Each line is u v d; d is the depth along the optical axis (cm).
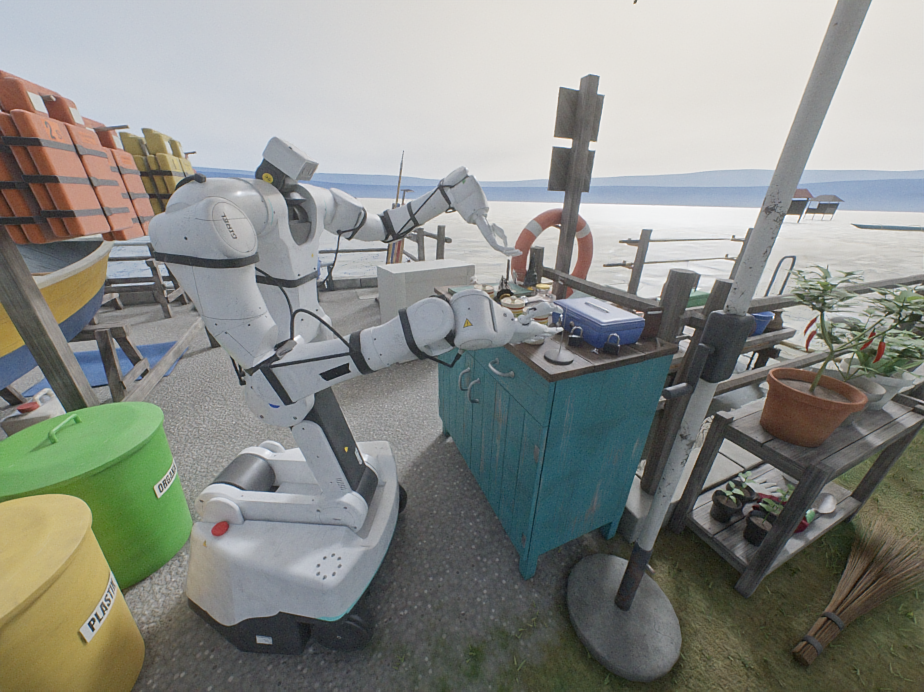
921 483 164.1
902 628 106.8
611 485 115.5
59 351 121.2
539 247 168.5
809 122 50.2
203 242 46.1
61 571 69.2
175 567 118.8
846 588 112.8
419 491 152.3
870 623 107.9
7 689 64.1
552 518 108.0
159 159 175.7
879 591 111.7
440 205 104.9
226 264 48.3
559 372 80.4
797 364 162.8
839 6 45.7
